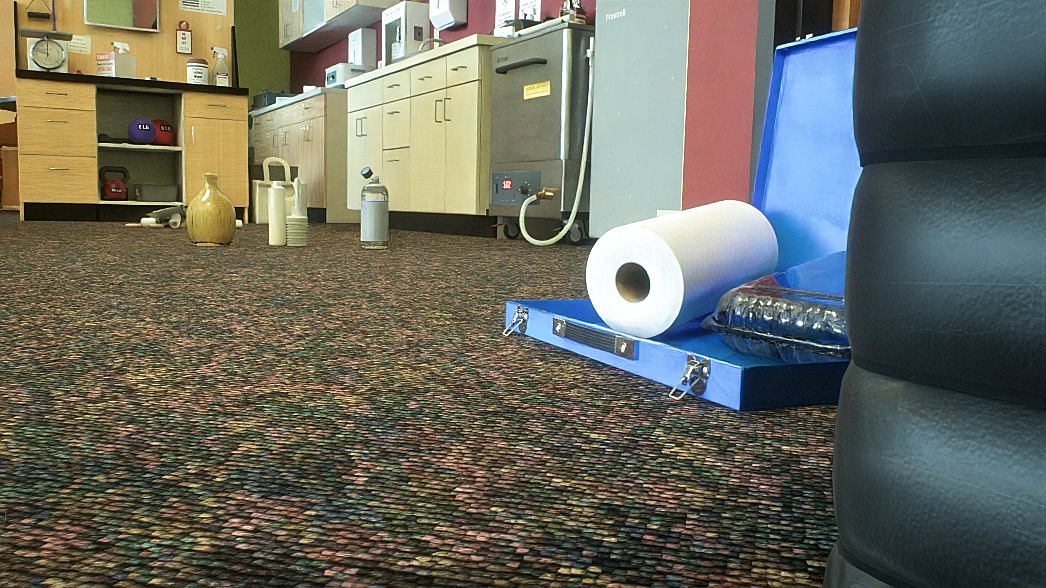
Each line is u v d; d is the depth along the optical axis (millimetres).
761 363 830
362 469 473
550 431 563
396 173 4659
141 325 987
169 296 1285
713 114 1941
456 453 508
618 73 2887
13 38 10339
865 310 216
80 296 1258
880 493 210
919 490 199
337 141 6094
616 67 2895
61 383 672
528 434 554
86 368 733
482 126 3823
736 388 633
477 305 1264
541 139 3396
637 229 943
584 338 832
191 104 5158
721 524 403
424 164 4327
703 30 1962
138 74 5371
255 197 5424
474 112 3828
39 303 1165
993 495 184
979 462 188
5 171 9655
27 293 1280
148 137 5105
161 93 5332
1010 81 180
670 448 529
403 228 4839
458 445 525
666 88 2673
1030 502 178
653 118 2732
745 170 1860
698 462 501
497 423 580
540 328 942
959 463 192
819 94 1082
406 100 4507
